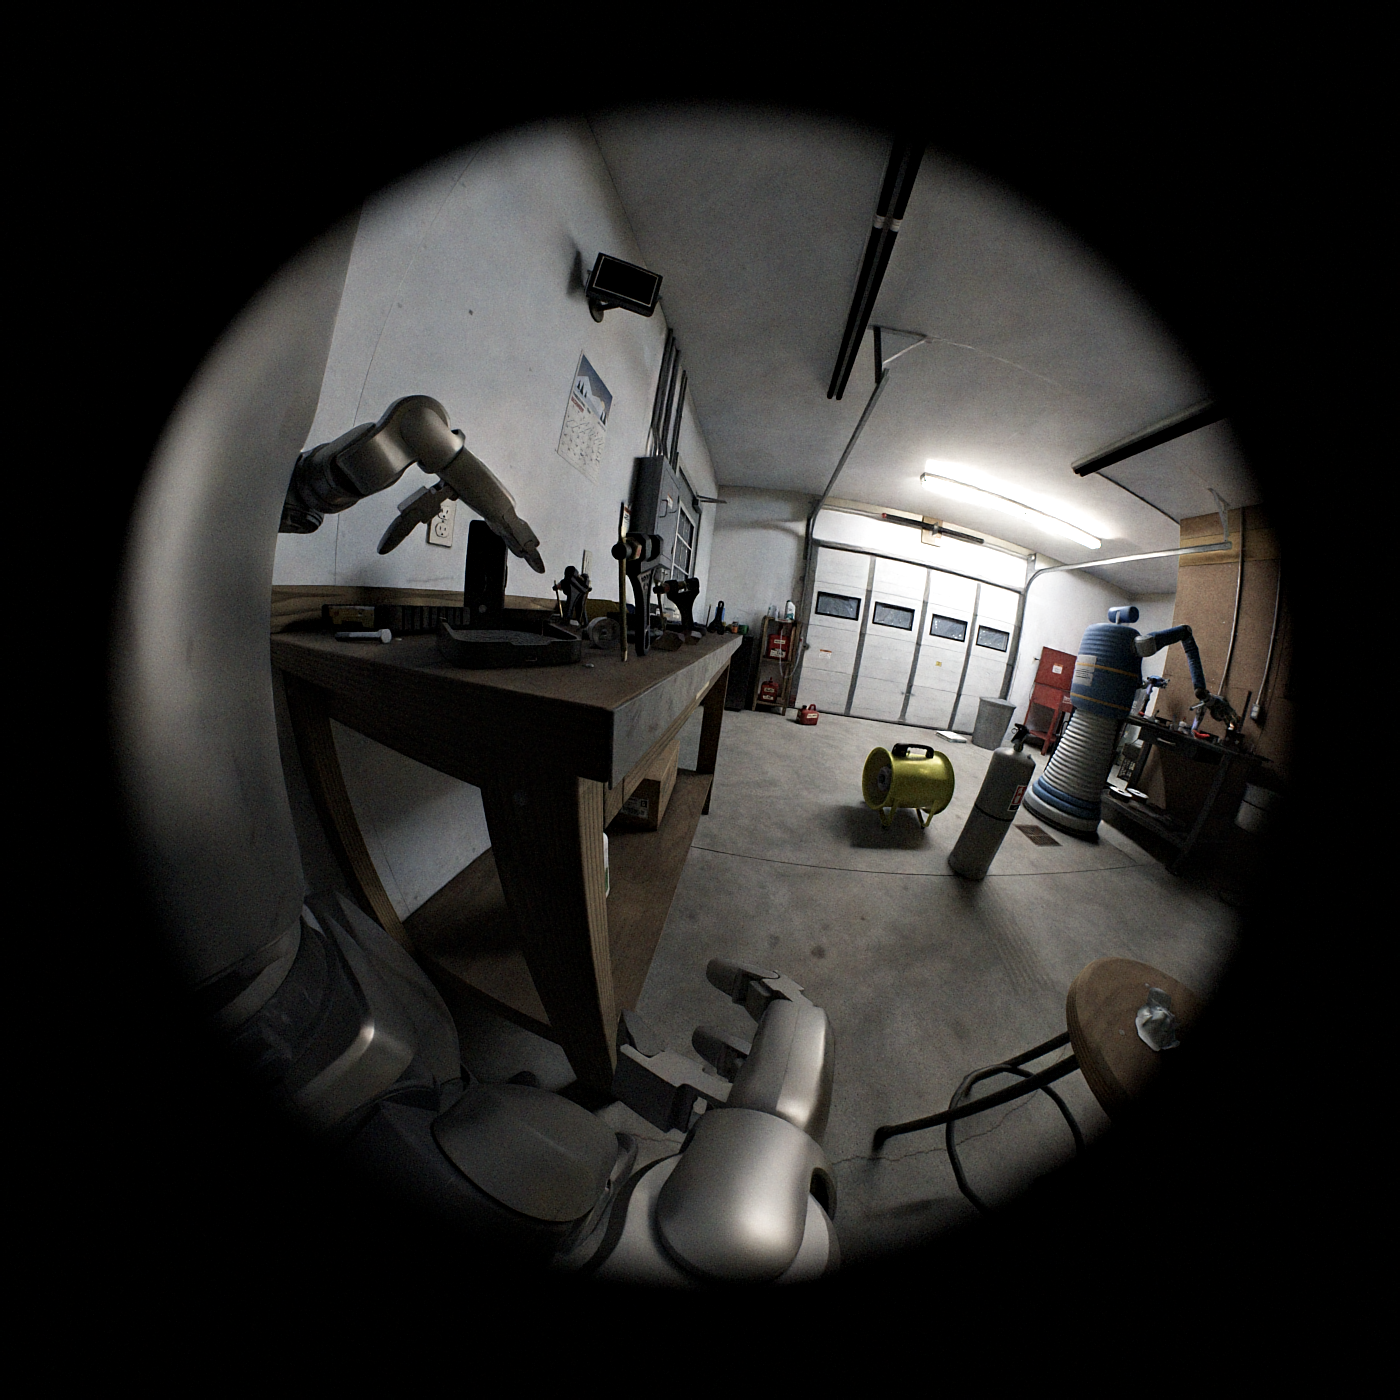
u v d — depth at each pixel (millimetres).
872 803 1591
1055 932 679
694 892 1025
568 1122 91
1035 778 2174
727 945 816
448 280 261
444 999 461
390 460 161
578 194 332
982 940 742
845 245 575
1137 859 907
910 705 3604
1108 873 883
